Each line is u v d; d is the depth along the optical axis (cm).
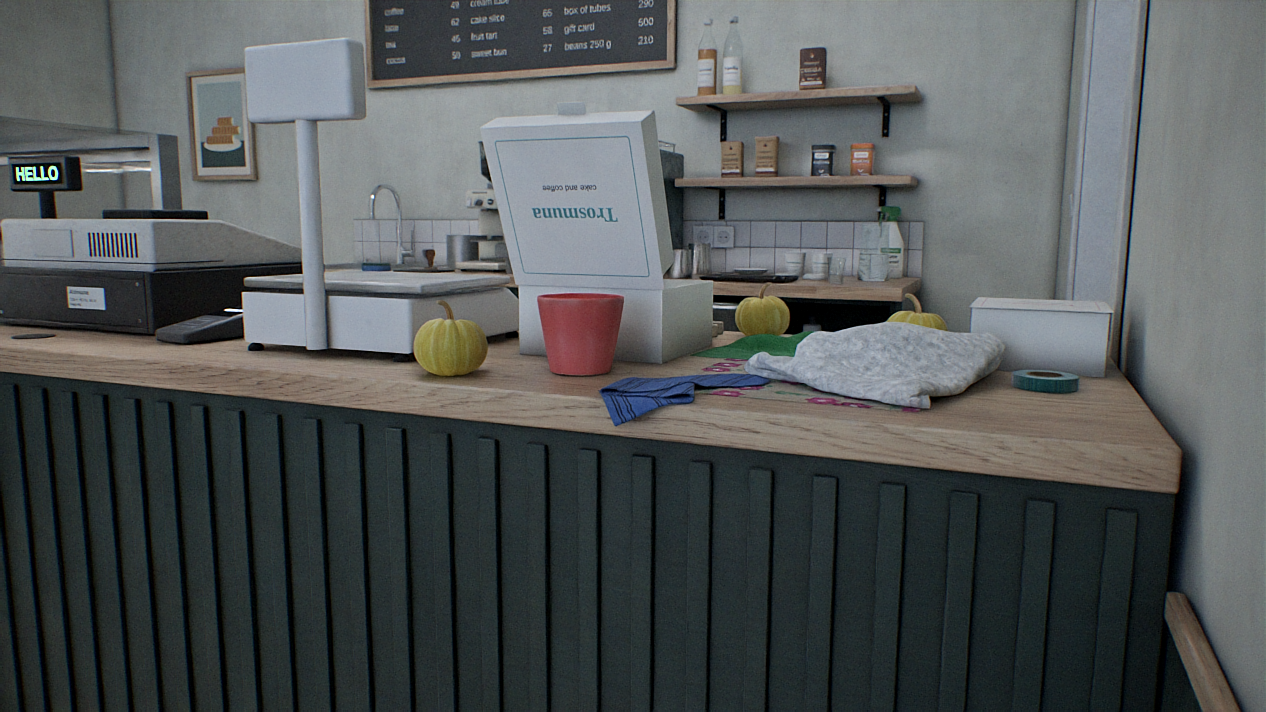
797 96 311.9
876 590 86.4
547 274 122.5
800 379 99.8
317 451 111.7
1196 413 76.4
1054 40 298.6
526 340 126.2
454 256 370.2
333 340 123.1
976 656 84.3
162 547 126.2
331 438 111.5
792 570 90.3
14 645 142.1
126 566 129.8
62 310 151.4
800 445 87.0
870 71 322.5
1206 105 80.5
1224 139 72.7
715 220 352.3
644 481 94.5
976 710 85.0
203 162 450.8
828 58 327.5
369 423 108.8
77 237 150.4
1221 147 73.6
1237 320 65.0
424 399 103.7
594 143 109.8
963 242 318.0
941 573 84.5
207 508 120.5
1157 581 77.4
